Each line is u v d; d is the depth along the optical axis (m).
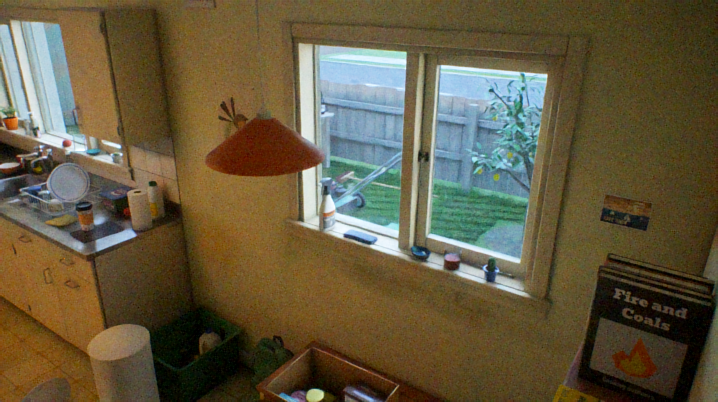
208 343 3.179
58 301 3.232
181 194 3.168
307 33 2.230
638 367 1.104
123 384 2.642
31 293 3.463
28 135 4.115
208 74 2.698
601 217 1.767
